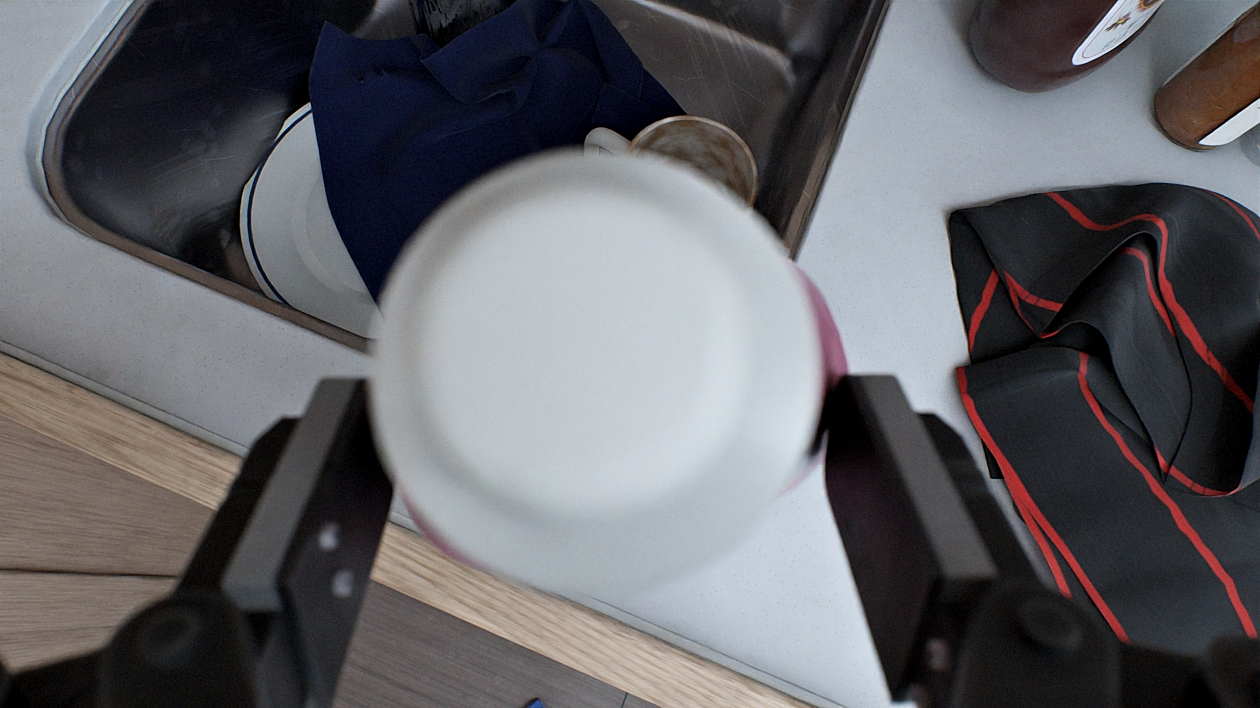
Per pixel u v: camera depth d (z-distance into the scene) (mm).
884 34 426
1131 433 359
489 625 313
